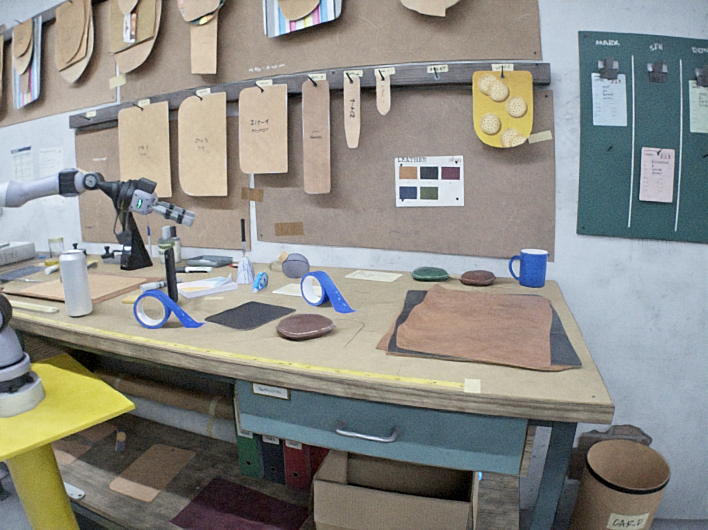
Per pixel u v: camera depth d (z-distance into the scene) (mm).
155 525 1123
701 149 1046
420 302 1063
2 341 785
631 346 1249
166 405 1662
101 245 1899
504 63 1165
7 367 791
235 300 1134
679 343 1190
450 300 1064
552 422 649
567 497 1420
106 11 1627
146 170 1648
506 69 1167
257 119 1447
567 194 1230
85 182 805
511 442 666
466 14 1201
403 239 1427
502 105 1187
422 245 1410
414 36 1270
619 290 1231
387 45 1304
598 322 1273
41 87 1845
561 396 602
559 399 594
